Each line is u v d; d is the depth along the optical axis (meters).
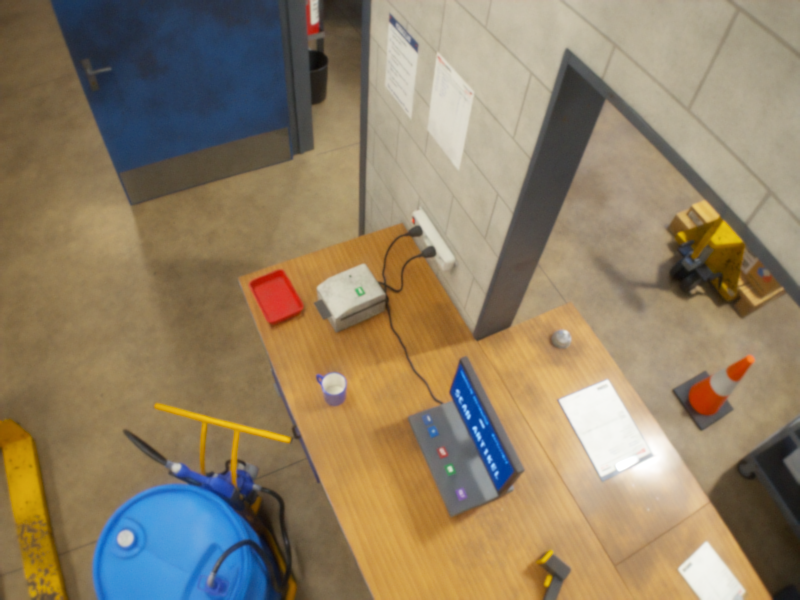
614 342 3.227
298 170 3.819
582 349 2.084
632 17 0.928
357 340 2.047
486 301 1.882
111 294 3.191
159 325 3.102
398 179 2.246
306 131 3.778
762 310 3.428
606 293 3.416
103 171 3.729
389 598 1.580
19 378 2.856
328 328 2.067
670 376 3.124
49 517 2.477
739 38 0.754
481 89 1.471
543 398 1.965
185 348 3.035
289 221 3.567
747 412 3.020
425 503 1.743
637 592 1.614
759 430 2.960
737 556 1.678
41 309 3.102
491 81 1.415
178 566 1.616
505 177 1.521
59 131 3.943
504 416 1.920
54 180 3.664
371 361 2.005
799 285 0.808
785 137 0.746
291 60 3.281
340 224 3.578
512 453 1.503
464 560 1.653
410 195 2.189
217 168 3.635
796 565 2.537
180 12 2.699
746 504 2.721
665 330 3.295
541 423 1.913
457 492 1.728
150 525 1.677
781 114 0.739
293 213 3.606
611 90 1.043
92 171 3.725
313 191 3.720
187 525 1.688
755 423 2.984
